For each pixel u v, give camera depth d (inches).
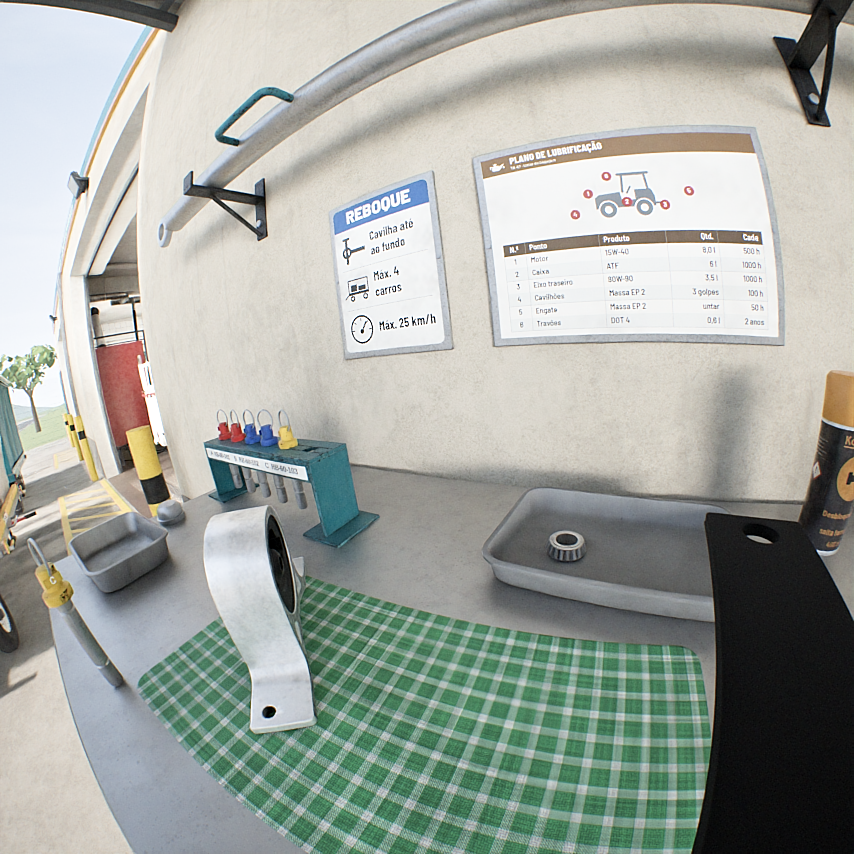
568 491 16.51
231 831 3.69
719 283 12.56
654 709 6.00
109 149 52.39
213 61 25.28
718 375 14.04
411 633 10.52
